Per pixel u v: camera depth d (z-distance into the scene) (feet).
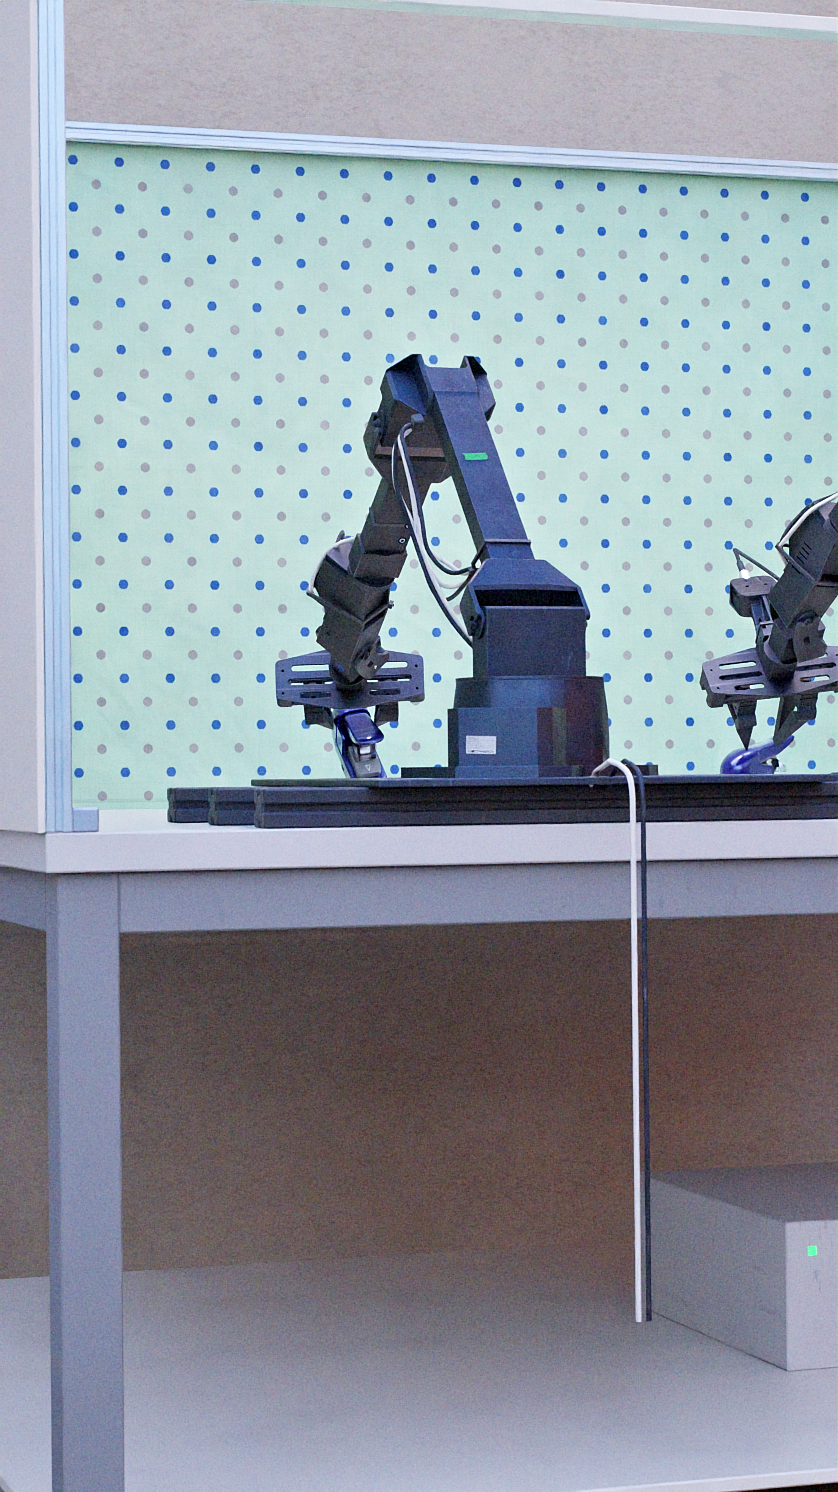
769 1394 9.055
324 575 9.547
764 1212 9.609
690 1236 10.110
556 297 12.181
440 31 12.481
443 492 12.026
